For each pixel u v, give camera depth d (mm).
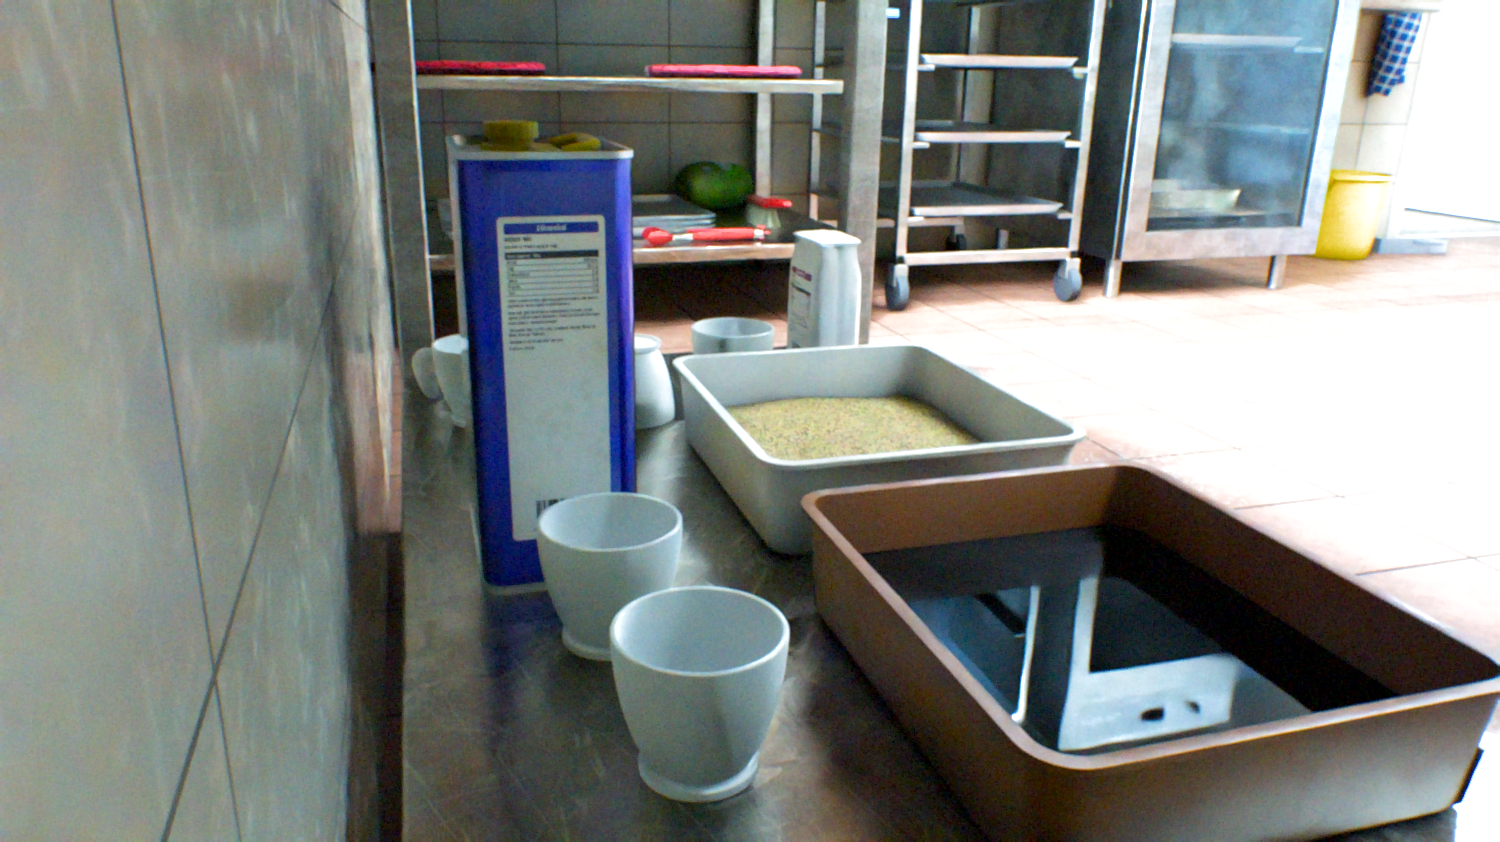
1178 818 472
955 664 511
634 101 2897
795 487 777
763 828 517
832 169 3116
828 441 958
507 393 698
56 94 184
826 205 3144
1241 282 2982
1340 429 1753
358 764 659
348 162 1050
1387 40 3451
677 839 508
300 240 557
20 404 157
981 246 3332
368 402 1080
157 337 241
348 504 735
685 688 499
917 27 2361
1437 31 3577
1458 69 4420
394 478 1480
